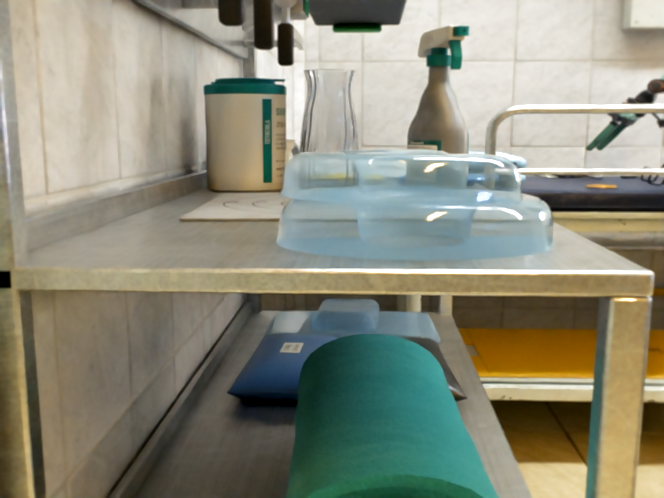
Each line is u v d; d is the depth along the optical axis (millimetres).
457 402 1195
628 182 2124
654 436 2203
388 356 991
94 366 800
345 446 721
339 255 588
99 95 805
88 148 775
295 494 674
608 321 529
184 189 1111
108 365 844
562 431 2242
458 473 674
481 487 671
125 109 891
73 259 570
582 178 2267
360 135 2516
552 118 2477
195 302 1267
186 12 1100
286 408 1170
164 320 1074
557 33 2425
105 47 821
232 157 1164
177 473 949
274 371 1208
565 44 2431
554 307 2601
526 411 2398
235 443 1040
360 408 809
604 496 553
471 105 2480
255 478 936
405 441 720
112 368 857
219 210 876
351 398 848
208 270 533
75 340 748
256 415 1141
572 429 2255
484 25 2430
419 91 2479
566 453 2088
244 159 1163
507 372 2024
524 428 2263
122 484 861
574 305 2597
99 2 801
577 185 1994
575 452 2095
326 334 1590
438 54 1139
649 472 1973
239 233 711
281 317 1657
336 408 829
